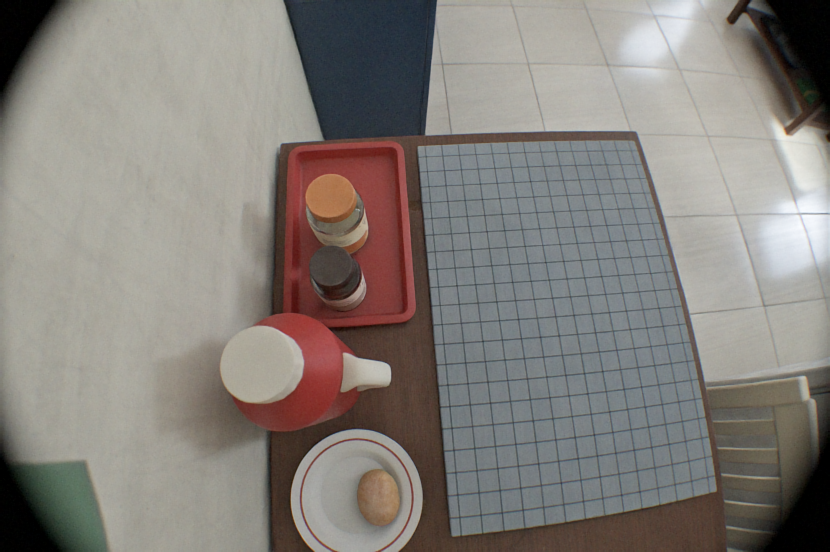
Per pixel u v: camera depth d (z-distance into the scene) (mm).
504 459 539
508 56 1743
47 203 201
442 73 1700
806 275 1455
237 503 431
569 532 517
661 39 1829
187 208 374
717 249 1477
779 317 1395
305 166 678
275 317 380
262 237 600
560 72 1723
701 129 1659
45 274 198
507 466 536
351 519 514
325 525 505
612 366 581
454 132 1605
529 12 1843
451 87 1676
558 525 520
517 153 691
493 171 679
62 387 204
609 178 681
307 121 994
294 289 598
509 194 666
